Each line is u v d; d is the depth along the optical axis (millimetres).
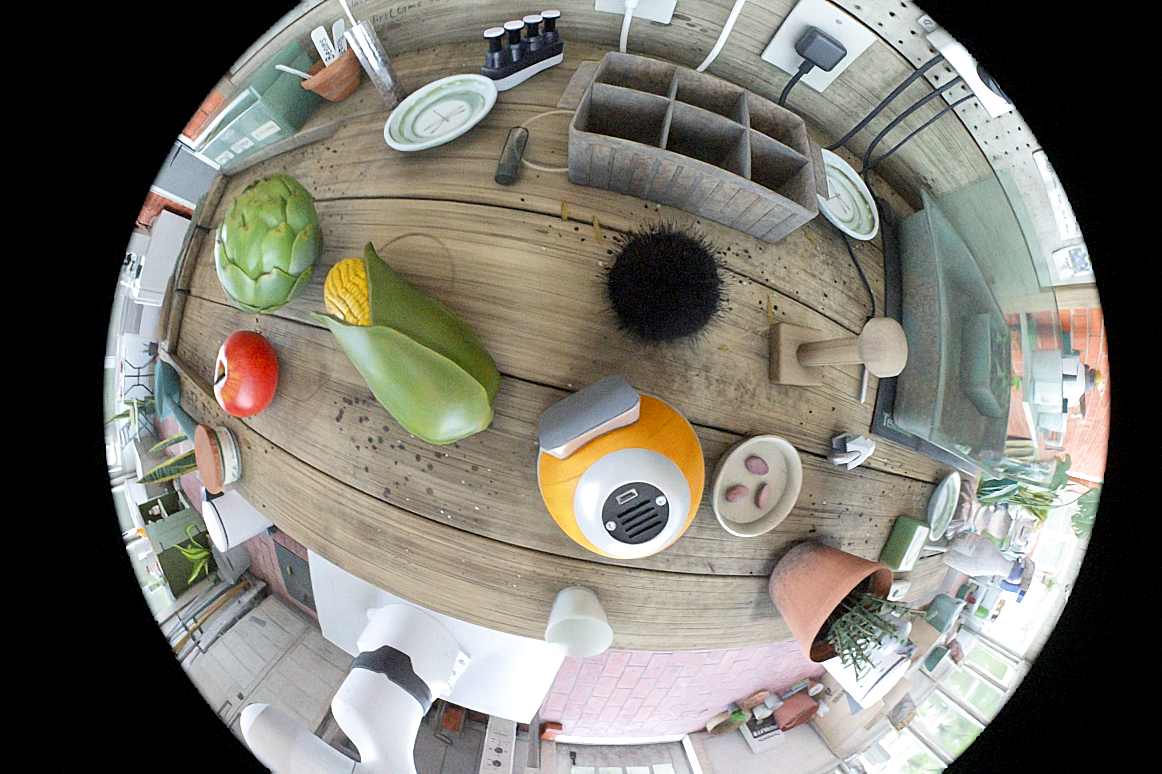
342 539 176
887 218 201
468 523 187
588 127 170
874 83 96
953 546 245
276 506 166
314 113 136
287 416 166
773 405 204
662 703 1205
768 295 199
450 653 323
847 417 213
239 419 159
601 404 144
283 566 932
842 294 208
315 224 125
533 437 188
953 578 1619
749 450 199
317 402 170
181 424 108
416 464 181
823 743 864
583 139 132
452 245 176
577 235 184
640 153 138
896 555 208
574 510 124
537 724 985
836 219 176
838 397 211
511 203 178
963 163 93
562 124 177
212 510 496
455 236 176
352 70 110
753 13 88
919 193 191
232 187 138
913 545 200
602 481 117
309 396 168
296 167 168
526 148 176
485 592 190
